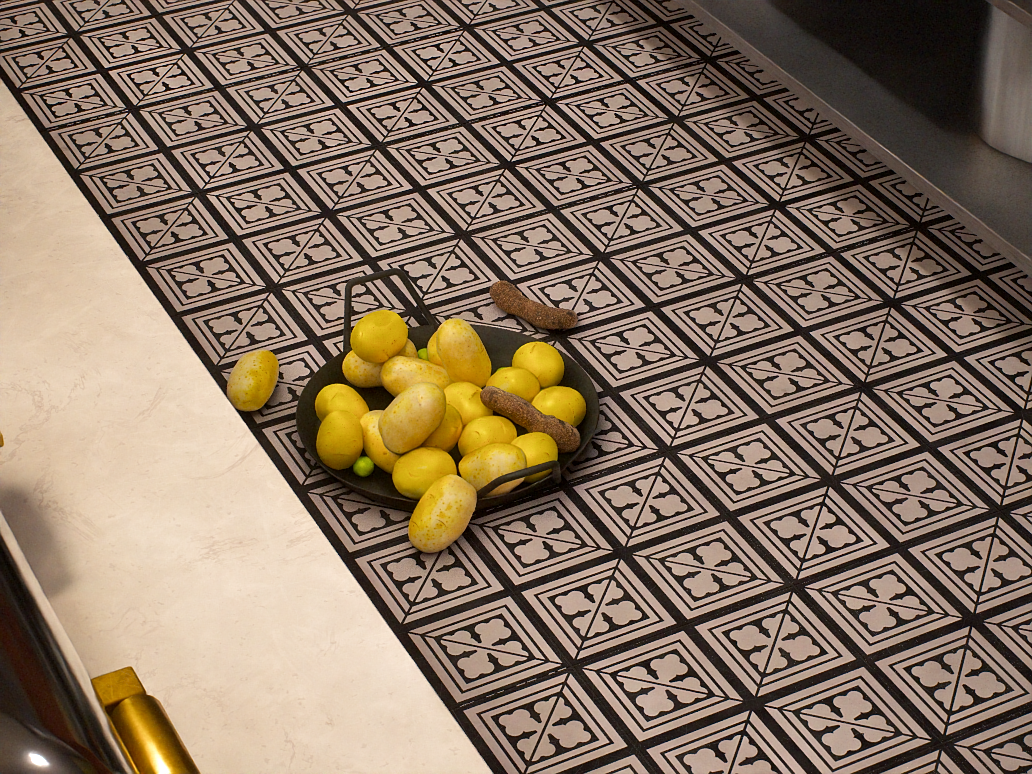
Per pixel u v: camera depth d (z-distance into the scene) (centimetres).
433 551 285.2
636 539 288.4
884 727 260.8
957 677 267.3
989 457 300.9
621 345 322.9
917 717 262.1
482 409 302.0
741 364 318.7
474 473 290.6
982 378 315.2
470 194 356.7
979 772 254.9
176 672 143.2
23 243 184.1
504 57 393.2
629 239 345.4
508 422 298.9
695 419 308.6
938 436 304.7
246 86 386.1
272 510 156.0
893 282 334.9
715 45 395.6
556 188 357.8
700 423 307.8
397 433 291.1
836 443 303.8
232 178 361.7
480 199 355.4
